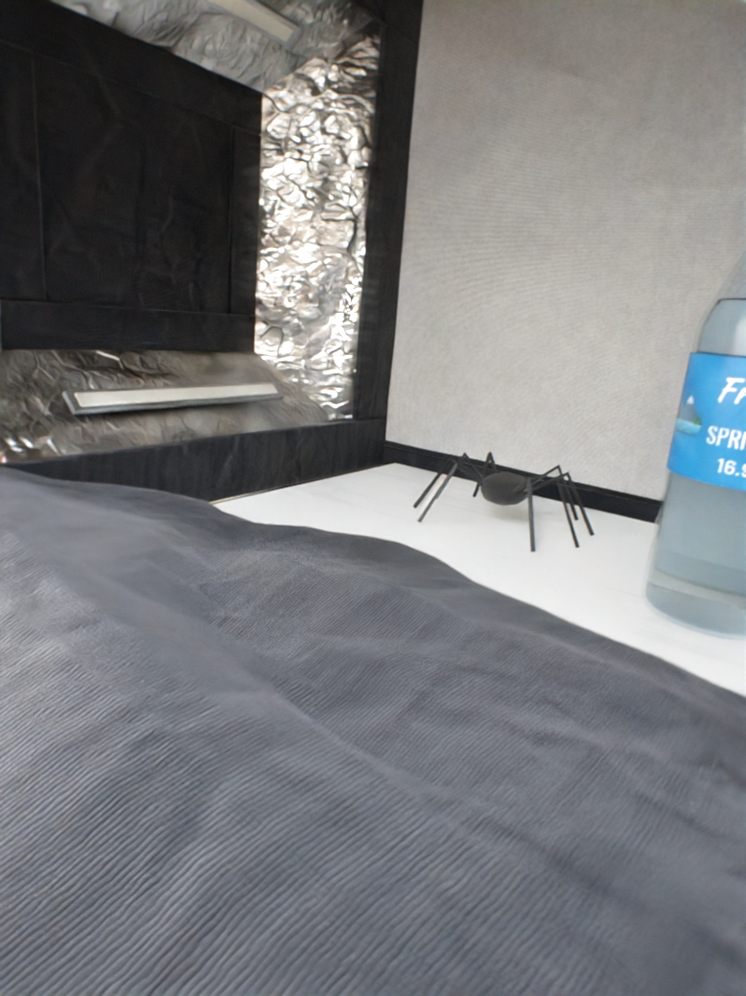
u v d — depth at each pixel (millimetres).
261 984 66
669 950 85
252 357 553
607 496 500
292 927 71
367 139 520
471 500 497
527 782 117
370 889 77
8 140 374
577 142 468
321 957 68
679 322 451
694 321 445
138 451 398
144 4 400
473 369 547
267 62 485
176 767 90
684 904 92
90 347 442
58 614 121
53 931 70
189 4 417
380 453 609
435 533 413
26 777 89
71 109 403
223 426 486
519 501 431
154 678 108
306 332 557
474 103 507
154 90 437
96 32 399
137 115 437
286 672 146
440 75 519
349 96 510
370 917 74
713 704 163
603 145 459
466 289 538
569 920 86
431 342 567
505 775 119
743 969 84
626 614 317
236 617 181
